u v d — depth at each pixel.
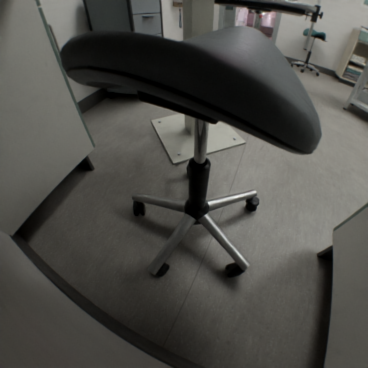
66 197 0.740
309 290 0.486
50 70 0.465
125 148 0.957
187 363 0.347
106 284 0.514
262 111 0.099
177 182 0.800
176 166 0.864
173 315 0.462
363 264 0.324
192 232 0.647
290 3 0.841
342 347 0.260
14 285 0.240
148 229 0.653
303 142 0.131
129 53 0.087
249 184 0.792
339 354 0.256
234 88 0.090
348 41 1.869
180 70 0.087
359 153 0.974
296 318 0.434
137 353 0.296
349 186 0.781
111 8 0.811
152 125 1.101
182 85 0.093
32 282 0.313
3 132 0.397
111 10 0.821
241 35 0.251
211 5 0.519
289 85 0.176
